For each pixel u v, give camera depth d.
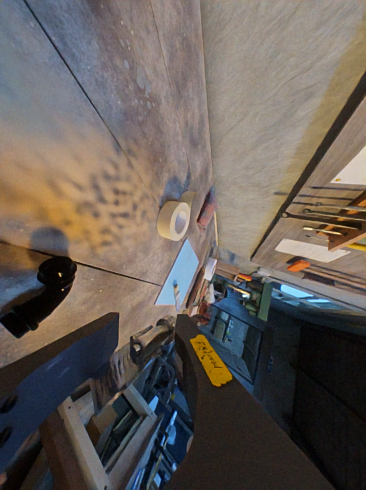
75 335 0.075
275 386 2.473
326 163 0.292
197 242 0.555
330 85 0.222
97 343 0.078
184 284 0.538
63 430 0.955
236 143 0.364
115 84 0.137
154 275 0.314
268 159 0.363
